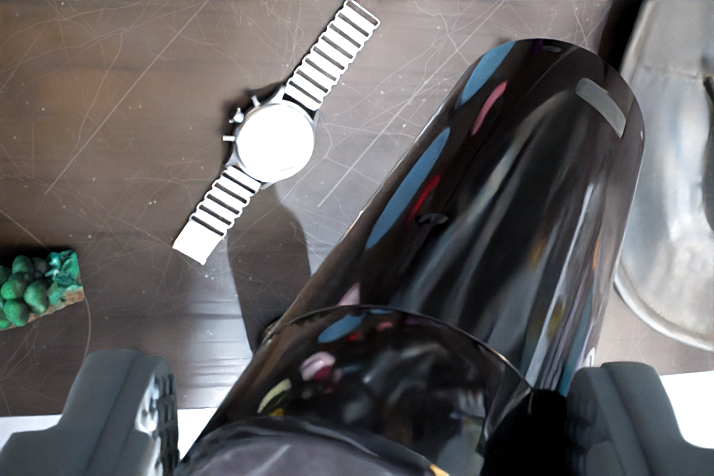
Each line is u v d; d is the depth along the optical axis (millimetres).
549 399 141
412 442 119
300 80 497
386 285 145
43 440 114
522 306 148
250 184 509
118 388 127
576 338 157
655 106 555
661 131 564
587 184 188
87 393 125
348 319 138
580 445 136
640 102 551
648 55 540
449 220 161
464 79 233
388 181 188
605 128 211
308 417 120
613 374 133
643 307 620
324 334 137
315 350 133
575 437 138
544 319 150
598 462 116
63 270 482
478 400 129
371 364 129
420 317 138
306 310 146
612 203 195
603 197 191
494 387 132
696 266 628
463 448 122
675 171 582
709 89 550
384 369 128
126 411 122
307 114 498
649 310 624
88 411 121
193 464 129
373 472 119
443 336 135
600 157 200
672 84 552
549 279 158
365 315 139
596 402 127
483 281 148
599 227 183
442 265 149
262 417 123
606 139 208
